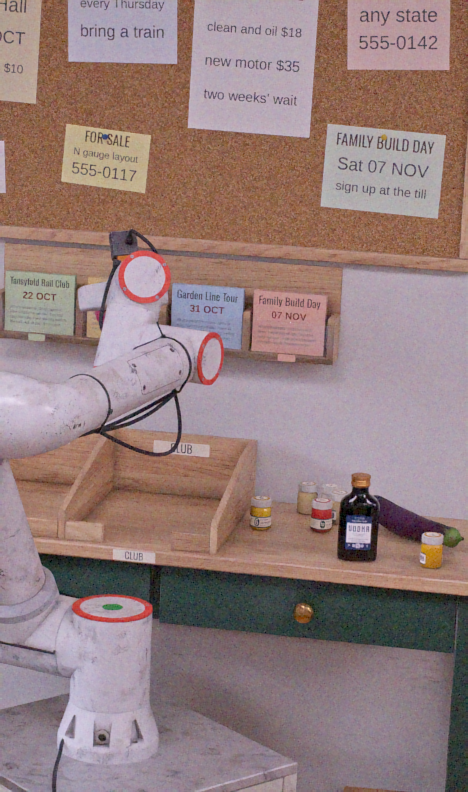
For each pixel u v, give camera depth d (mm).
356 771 3929
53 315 3805
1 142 3792
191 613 3548
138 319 3261
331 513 3654
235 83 3692
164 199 3759
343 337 3763
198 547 3513
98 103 3745
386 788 3925
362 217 3700
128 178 3762
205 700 3956
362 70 3647
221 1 3667
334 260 3715
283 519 3723
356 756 3923
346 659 3887
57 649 3143
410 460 3787
